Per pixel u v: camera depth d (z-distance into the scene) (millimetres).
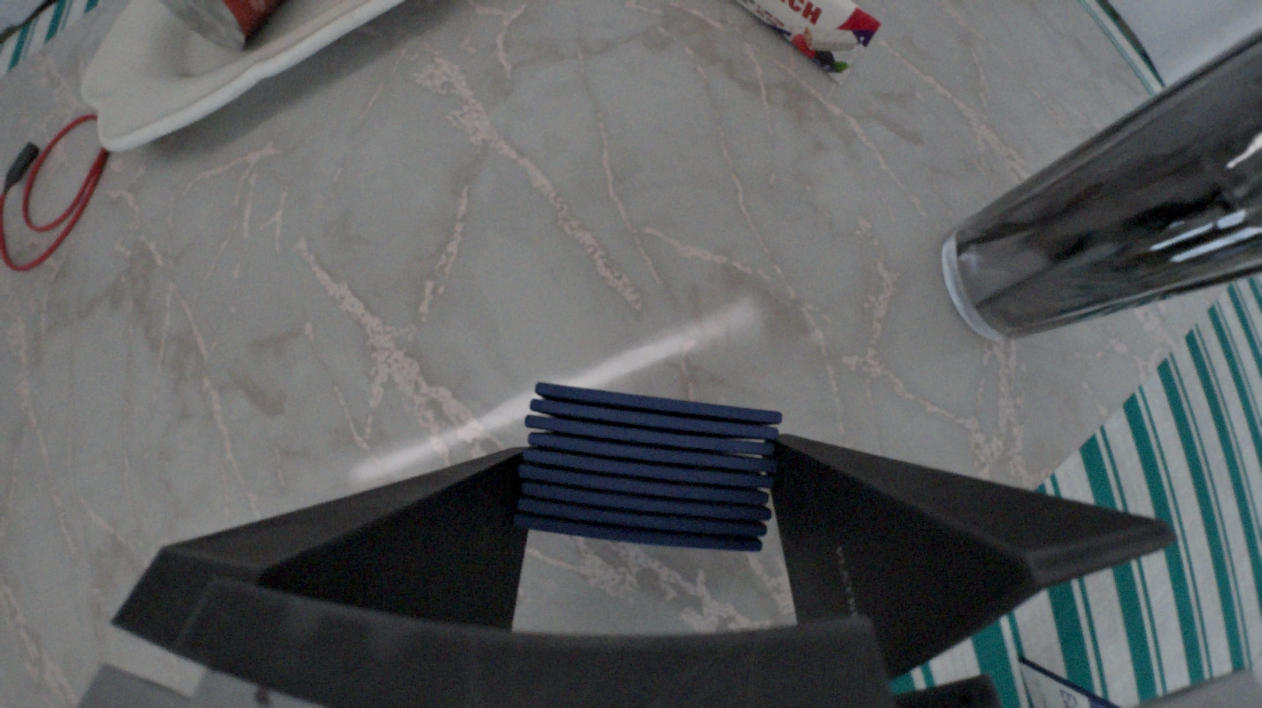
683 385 163
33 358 152
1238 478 165
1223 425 172
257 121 181
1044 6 230
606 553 151
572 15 195
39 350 153
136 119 150
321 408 156
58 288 160
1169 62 221
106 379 153
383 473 153
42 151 178
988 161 191
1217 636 145
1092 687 142
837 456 77
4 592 127
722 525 101
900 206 181
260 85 185
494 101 183
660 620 147
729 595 150
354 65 188
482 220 172
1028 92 205
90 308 159
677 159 180
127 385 153
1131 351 175
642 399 106
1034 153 195
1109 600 151
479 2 197
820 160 183
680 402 106
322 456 153
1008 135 196
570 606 147
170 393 154
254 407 155
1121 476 163
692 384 163
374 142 178
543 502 102
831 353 167
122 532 140
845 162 184
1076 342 174
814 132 186
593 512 101
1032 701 140
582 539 152
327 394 157
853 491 60
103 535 139
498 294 167
